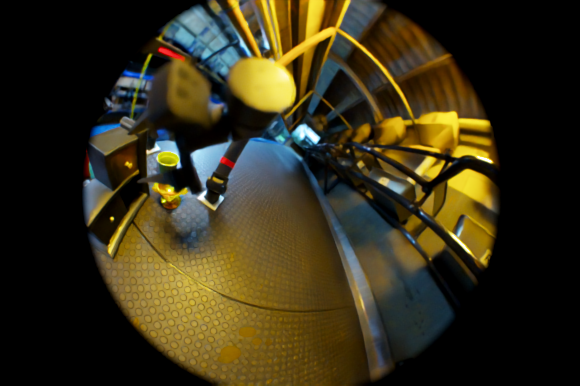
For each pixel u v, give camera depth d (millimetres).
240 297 188
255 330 122
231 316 127
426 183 232
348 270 651
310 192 1758
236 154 314
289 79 67
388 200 518
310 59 690
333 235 1035
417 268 274
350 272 632
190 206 273
